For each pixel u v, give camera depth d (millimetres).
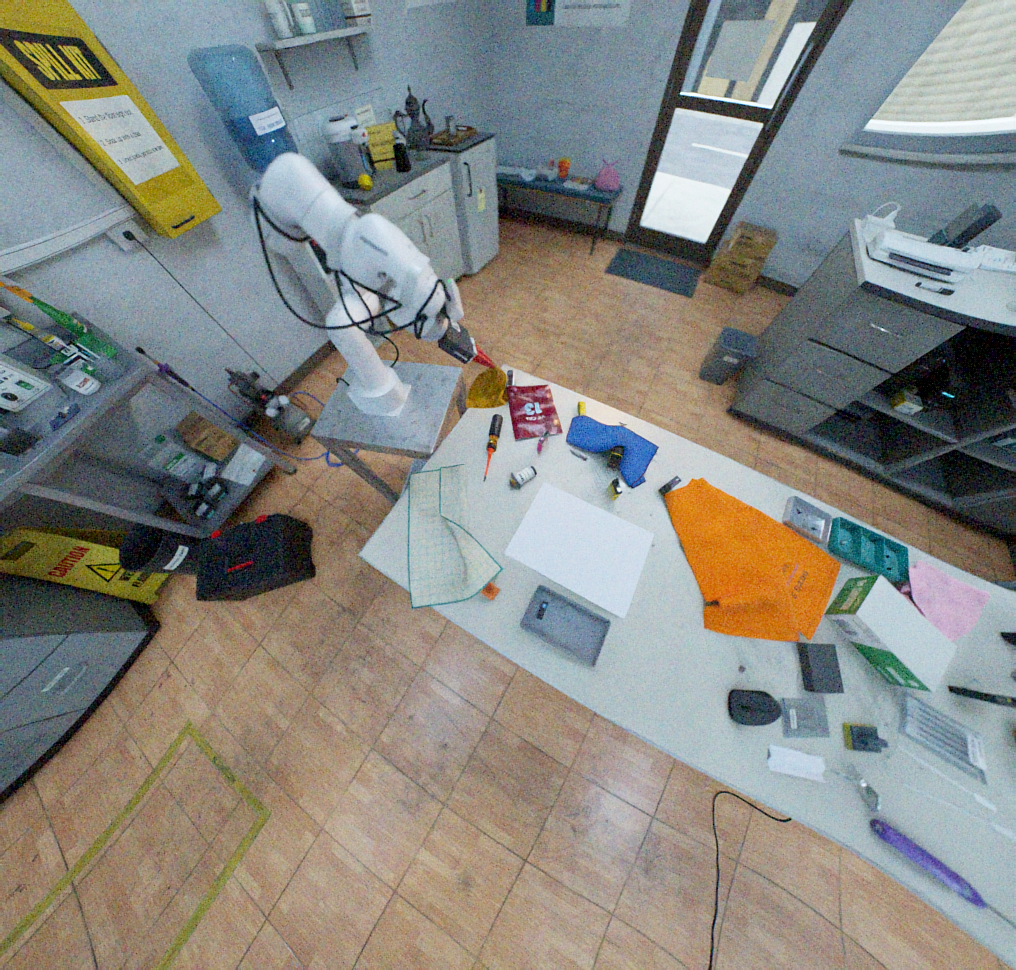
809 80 1347
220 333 1406
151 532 1238
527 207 2753
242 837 921
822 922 775
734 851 870
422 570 601
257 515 1529
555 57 1749
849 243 1067
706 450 702
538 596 570
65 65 677
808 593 545
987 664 462
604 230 2543
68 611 961
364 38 1244
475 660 1209
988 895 350
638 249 2552
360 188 1412
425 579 593
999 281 859
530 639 541
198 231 1127
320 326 445
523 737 1081
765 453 1586
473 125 2093
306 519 1510
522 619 537
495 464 705
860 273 910
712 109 1621
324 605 1320
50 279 839
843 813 388
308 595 1341
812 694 470
